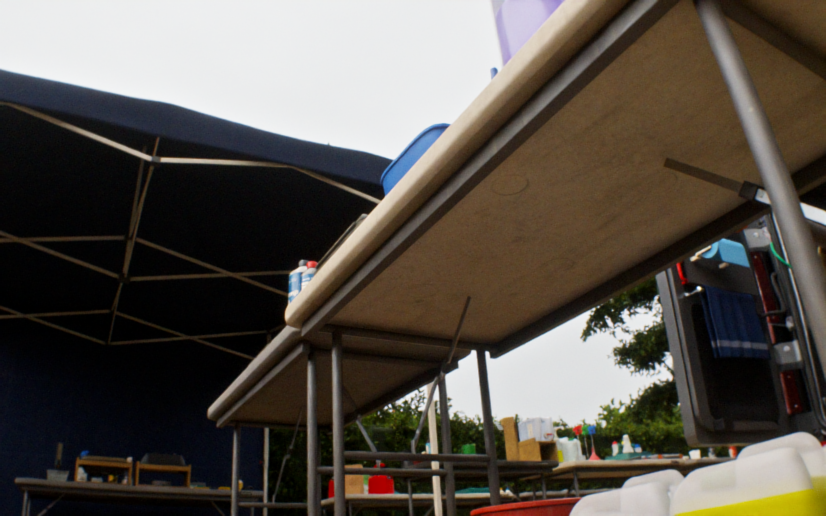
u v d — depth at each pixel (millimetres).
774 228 3345
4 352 4943
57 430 4909
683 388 2644
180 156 4527
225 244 5077
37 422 4857
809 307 457
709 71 755
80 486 4121
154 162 3041
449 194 935
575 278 1309
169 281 5389
